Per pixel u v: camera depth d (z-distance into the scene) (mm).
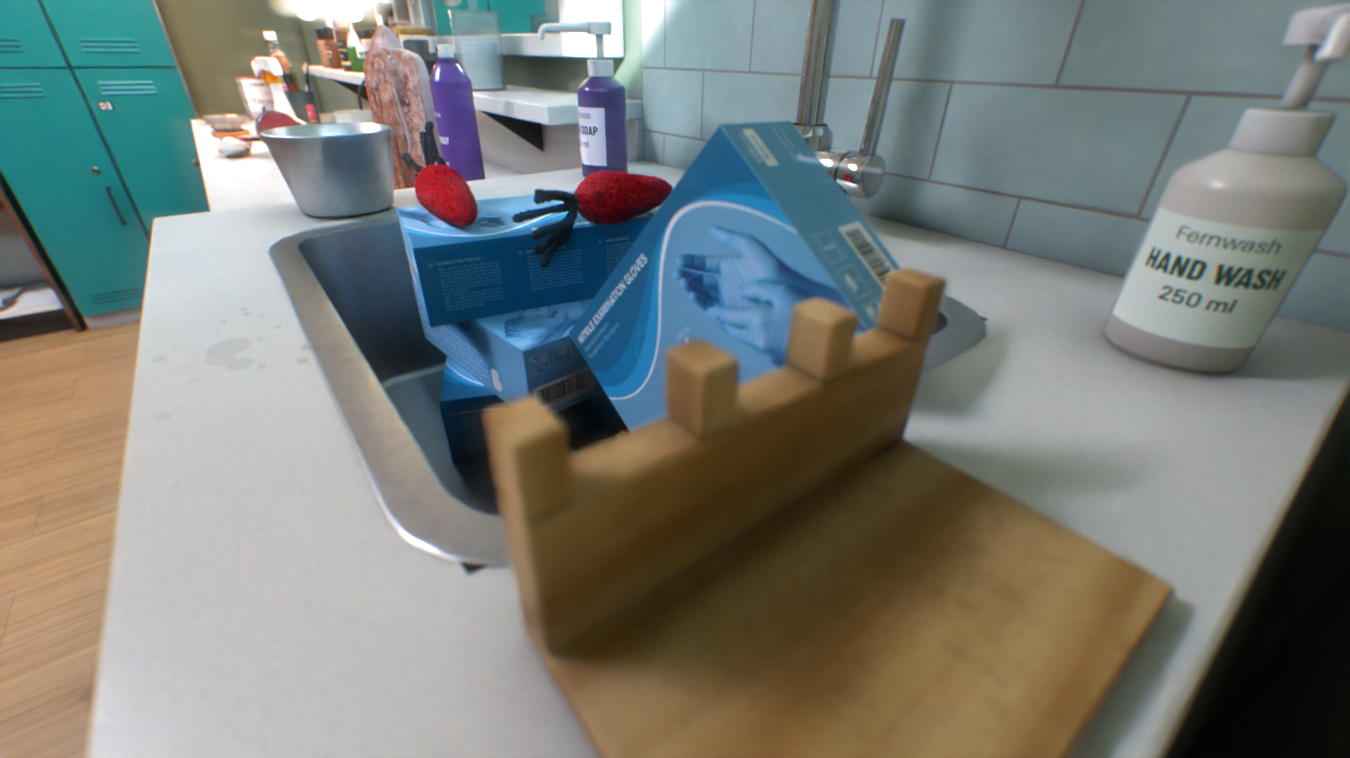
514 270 395
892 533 170
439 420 483
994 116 423
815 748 118
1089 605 148
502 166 1166
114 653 143
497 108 791
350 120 1165
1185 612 156
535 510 112
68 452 1573
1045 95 393
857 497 184
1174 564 171
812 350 160
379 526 182
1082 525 185
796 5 527
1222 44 320
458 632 149
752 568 158
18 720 948
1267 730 301
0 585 1185
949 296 357
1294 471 209
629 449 134
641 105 754
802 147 270
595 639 139
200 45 2410
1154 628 152
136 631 149
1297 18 225
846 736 120
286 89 1813
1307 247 239
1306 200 229
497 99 783
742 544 166
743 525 165
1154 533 182
